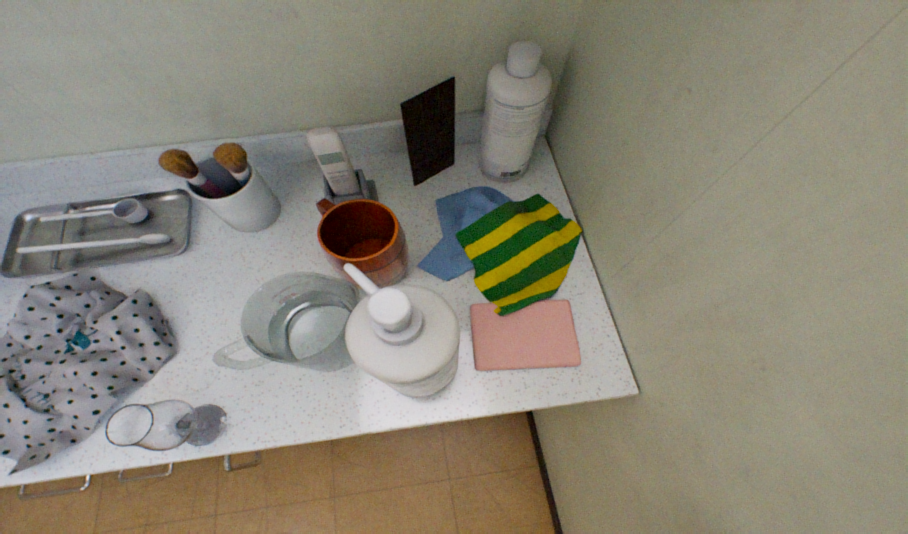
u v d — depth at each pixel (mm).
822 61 217
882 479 223
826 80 216
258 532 1090
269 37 450
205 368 498
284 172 625
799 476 277
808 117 229
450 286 541
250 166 513
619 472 592
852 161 210
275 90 517
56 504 1123
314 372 494
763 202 268
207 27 430
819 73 219
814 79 222
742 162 280
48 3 388
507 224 557
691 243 347
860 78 200
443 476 1142
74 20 405
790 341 266
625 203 445
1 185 589
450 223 581
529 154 564
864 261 213
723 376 336
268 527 1094
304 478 1144
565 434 847
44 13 396
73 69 454
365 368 311
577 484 822
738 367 317
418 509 1108
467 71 531
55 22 405
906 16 179
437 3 440
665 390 429
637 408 500
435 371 315
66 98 487
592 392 481
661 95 354
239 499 1123
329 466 1156
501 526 1090
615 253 489
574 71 515
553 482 1038
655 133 371
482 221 564
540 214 581
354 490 1130
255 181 511
